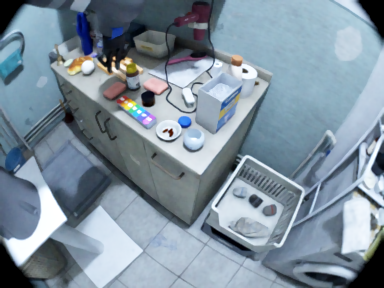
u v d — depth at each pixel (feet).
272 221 3.460
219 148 2.068
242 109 2.441
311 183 3.606
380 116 1.655
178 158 1.979
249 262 3.707
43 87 4.708
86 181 4.702
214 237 3.944
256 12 2.219
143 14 3.413
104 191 4.616
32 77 4.150
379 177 1.770
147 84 2.526
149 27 3.590
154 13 3.253
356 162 2.145
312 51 2.086
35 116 4.890
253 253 3.222
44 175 4.631
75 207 4.219
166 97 2.473
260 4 2.091
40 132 5.341
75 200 4.335
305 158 3.258
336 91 2.182
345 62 1.819
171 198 3.313
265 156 4.048
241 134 3.140
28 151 4.943
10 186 1.198
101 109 2.460
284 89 2.796
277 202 3.710
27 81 4.045
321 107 2.522
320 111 2.575
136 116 2.174
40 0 0.669
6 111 3.721
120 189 4.694
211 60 3.083
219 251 3.892
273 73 2.744
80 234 2.771
